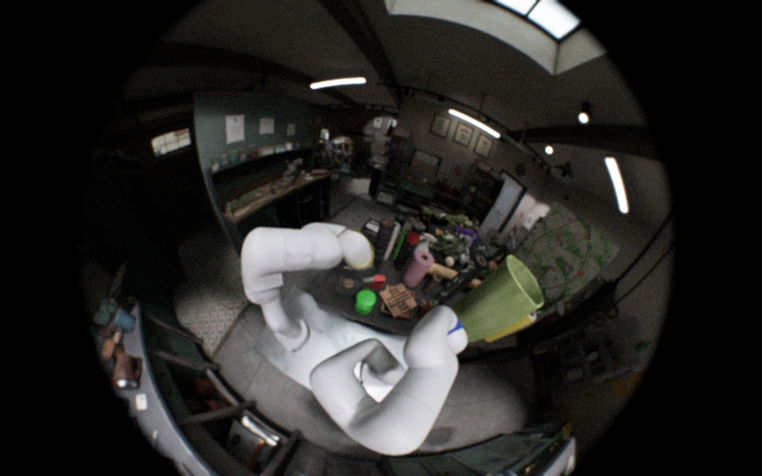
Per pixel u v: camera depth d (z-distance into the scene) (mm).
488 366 864
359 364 428
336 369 143
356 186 4176
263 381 509
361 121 3960
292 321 348
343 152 4737
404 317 535
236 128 563
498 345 432
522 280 373
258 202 954
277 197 1118
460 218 1521
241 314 881
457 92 1065
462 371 877
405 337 557
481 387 664
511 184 2582
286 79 870
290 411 391
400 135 2264
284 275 1439
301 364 363
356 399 107
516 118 770
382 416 64
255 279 155
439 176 2801
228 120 425
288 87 1357
